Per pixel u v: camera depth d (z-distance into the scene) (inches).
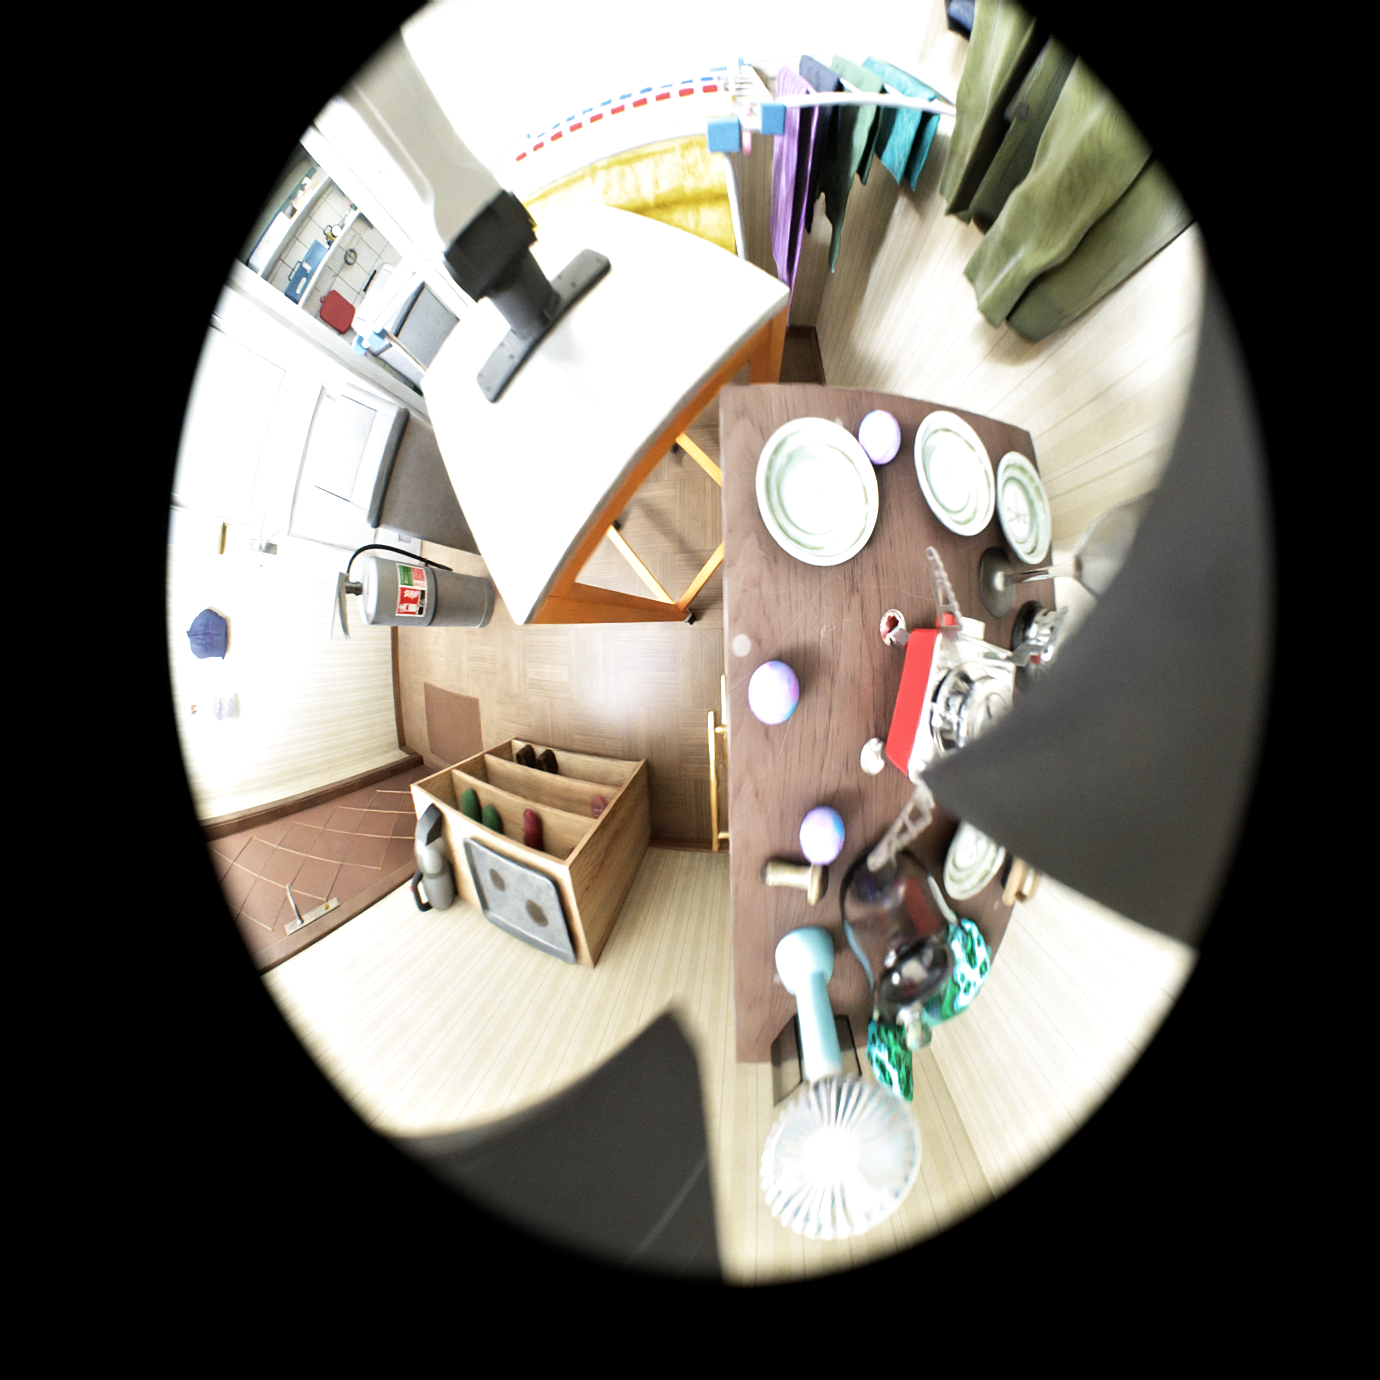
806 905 7.60
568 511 8.31
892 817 7.64
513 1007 9.94
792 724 8.13
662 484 41.85
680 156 9.44
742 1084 8.15
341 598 15.17
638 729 39.69
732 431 8.84
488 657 42.27
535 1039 8.27
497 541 8.48
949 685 5.86
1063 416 6.03
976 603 7.90
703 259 8.78
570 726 40.39
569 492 8.36
